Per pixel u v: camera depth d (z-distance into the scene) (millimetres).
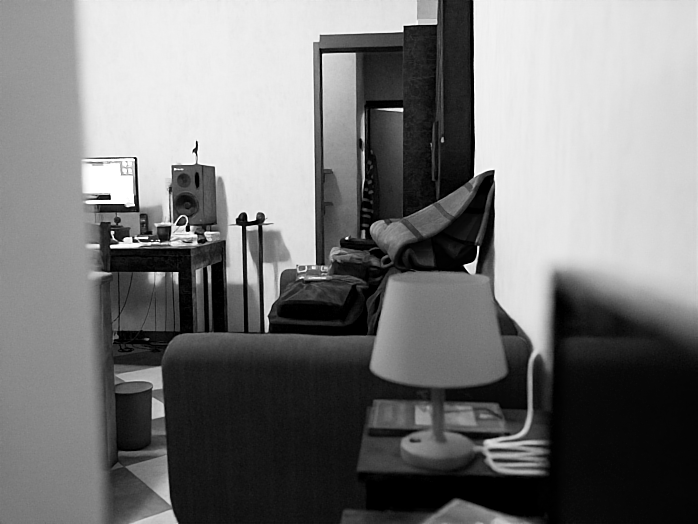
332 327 2274
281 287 2975
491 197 2227
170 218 4428
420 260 2252
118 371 3769
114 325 4575
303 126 4314
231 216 4420
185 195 4073
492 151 2293
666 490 185
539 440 1215
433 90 3322
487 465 1103
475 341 1034
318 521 1533
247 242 4428
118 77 4393
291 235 4396
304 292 2329
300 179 4352
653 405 195
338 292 2320
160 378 3614
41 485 299
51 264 307
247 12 4271
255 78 4311
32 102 291
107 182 3997
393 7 4185
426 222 2291
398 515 1033
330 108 5915
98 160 3988
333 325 2267
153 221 4473
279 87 4302
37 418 295
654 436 194
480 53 2652
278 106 4316
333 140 5942
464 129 2839
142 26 4343
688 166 724
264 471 1527
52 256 308
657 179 811
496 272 2191
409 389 1461
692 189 714
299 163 4342
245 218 4252
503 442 1206
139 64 4371
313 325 2292
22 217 283
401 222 2332
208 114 4363
